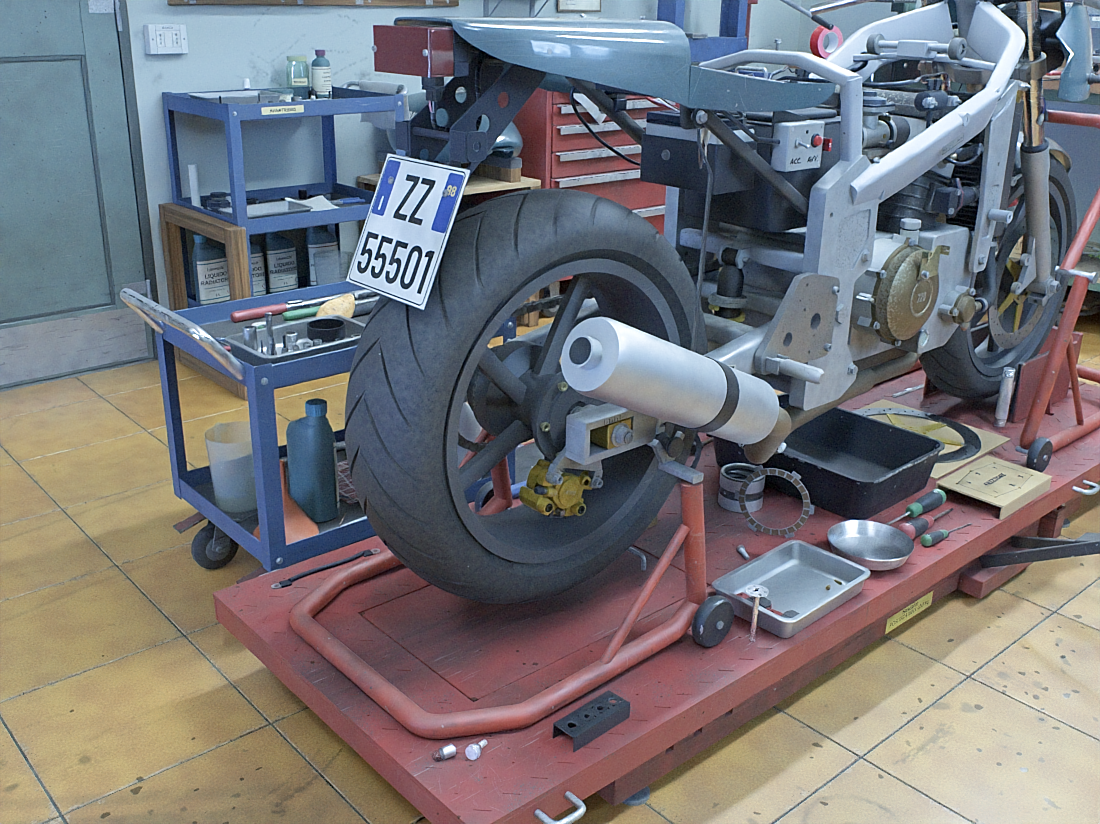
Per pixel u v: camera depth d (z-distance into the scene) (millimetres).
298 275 3701
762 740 1730
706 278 1965
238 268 2978
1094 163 4212
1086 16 2074
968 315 2037
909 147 1741
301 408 3069
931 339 2059
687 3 4557
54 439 2826
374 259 1401
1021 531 2286
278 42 3413
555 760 1376
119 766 1640
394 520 1435
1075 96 2043
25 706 1772
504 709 1422
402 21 1363
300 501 2066
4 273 3079
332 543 1963
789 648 1624
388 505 1425
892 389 2716
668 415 1411
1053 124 4298
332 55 3550
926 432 2427
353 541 1994
